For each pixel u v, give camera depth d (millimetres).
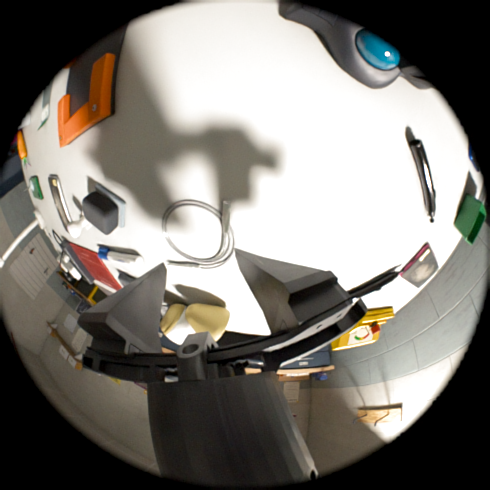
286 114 72
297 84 55
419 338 282
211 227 143
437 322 202
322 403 781
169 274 210
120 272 250
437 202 64
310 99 61
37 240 866
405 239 109
